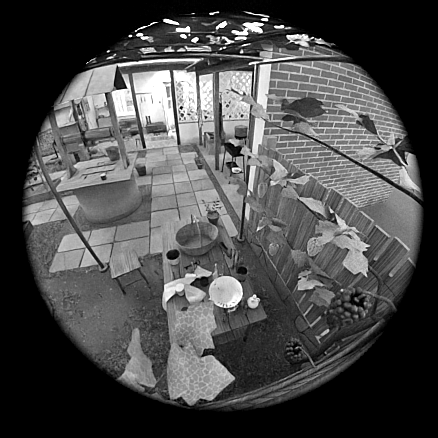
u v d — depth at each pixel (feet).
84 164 10.271
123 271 6.051
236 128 19.648
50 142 19.536
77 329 5.237
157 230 9.397
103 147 21.109
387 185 10.609
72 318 5.524
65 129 14.456
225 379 1.100
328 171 8.052
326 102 5.881
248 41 2.564
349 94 5.894
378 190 10.568
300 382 3.174
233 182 5.889
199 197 11.970
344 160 7.933
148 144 21.394
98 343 5.005
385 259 2.563
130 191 10.117
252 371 4.667
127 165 9.770
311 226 4.296
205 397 1.038
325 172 8.032
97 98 21.129
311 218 4.249
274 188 5.691
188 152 18.963
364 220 2.885
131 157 10.936
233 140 5.157
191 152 18.937
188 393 1.065
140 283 6.943
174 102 18.186
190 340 1.267
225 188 12.978
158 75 21.919
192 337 1.272
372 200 11.057
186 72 15.630
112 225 9.657
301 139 6.561
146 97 23.142
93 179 8.612
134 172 15.033
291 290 5.666
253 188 7.197
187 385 1.091
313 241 3.153
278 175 3.655
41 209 10.742
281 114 5.734
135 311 6.031
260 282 7.085
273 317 5.975
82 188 8.088
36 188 12.340
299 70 4.968
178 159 17.338
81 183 8.297
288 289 5.887
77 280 6.828
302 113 3.028
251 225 8.203
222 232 5.902
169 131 26.525
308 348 5.036
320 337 4.613
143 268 7.517
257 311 3.891
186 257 5.079
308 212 4.319
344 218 3.307
